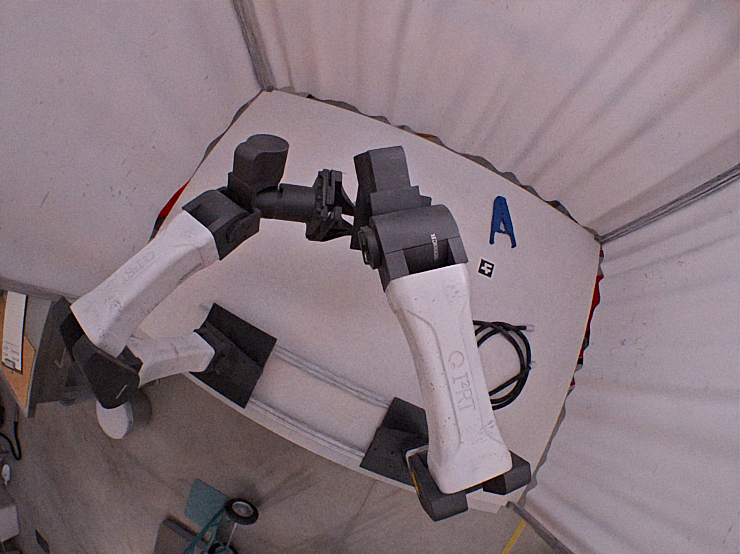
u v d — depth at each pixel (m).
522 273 0.708
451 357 0.195
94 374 0.185
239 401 0.588
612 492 0.345
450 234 0.215
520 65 0.433
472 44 0.447
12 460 0.984
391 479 0.591
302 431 0.587
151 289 0.245
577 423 0.568
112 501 1.105
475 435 0.183
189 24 0.409
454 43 0.461
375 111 0.775
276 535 1.179
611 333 0.591
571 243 0.737
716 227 0.307
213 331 0.609
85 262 0.483
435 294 0.205
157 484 1.187
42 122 0.241
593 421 0.516
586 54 0.321
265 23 0.552
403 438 0.578
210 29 0.482
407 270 0.207
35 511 0.899
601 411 0.494
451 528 1.225
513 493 0.581
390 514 1.243
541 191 0.746
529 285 0.702
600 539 0.297
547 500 0.507
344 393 0.630
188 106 0.591
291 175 0.739
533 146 0.635
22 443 1.062
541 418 0.628
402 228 0.215
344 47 0.589
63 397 0.650
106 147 0.425
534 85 0.468
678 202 0.413
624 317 0.553
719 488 0.135
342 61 0.641
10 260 0.275
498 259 0.713
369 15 0.455
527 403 0.636
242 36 0.579
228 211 0.302
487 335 0.658
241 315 0.656
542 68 0.418
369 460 0.574
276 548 1.156
